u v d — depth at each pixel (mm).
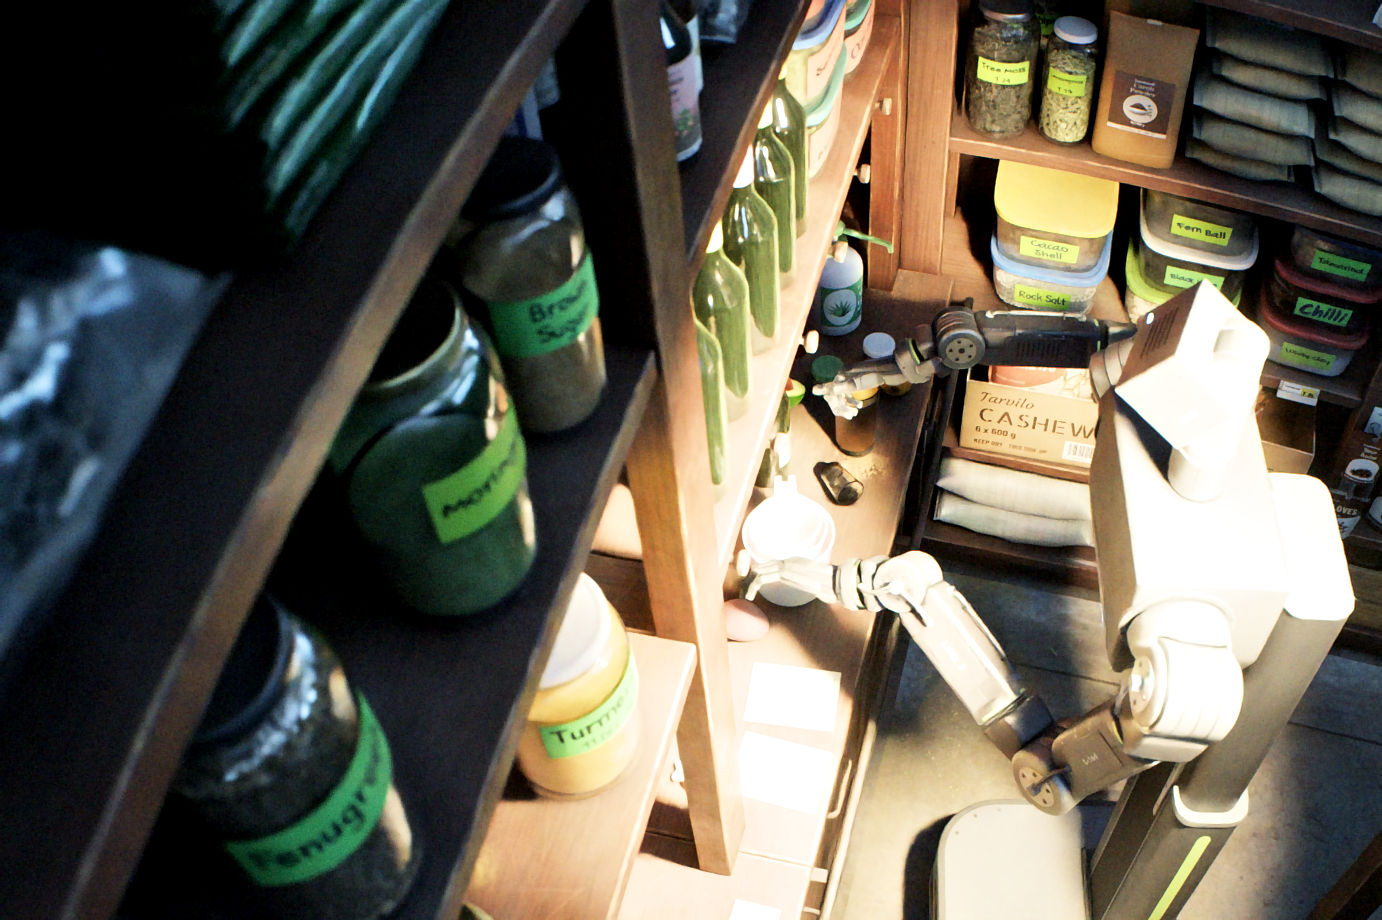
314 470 521
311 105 526
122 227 543
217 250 533
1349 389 2277
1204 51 1921
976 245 2464
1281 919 2700
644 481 1107
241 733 582
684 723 1477
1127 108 1903
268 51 478
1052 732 1627
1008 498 2868
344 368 524
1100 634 3014
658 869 1857
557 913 1208
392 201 554
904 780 2888
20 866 426
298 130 520
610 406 935
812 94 1475
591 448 919
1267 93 1821
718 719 1499
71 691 454
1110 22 1800
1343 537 2549
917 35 1864
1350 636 2892
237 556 479
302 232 550
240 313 530
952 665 1665
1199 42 1935
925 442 2714
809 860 1850
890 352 2156
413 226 549
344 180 564
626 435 936
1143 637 1348
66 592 474
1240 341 1183
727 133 1063
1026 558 2996
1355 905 2057
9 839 430
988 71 1909
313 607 877
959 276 2428
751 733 1934
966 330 1767
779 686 1964
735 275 1274
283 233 533
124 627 464
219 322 529
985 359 1809
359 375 538
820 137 1537
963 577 3098
